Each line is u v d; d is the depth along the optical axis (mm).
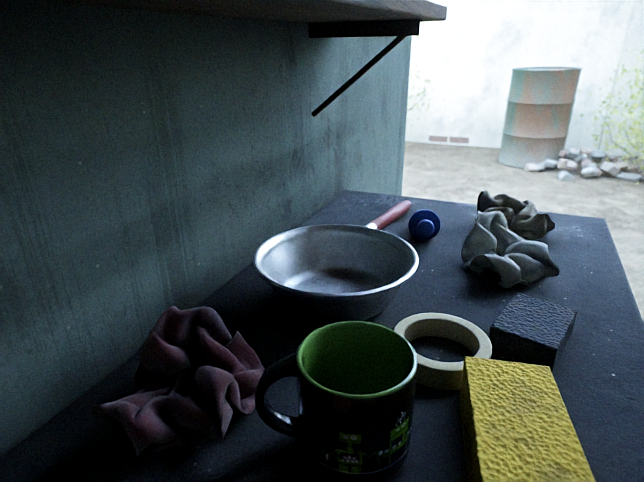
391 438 326
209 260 606
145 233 492
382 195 993
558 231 793
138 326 504
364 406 307
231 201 633
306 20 678
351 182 1087
